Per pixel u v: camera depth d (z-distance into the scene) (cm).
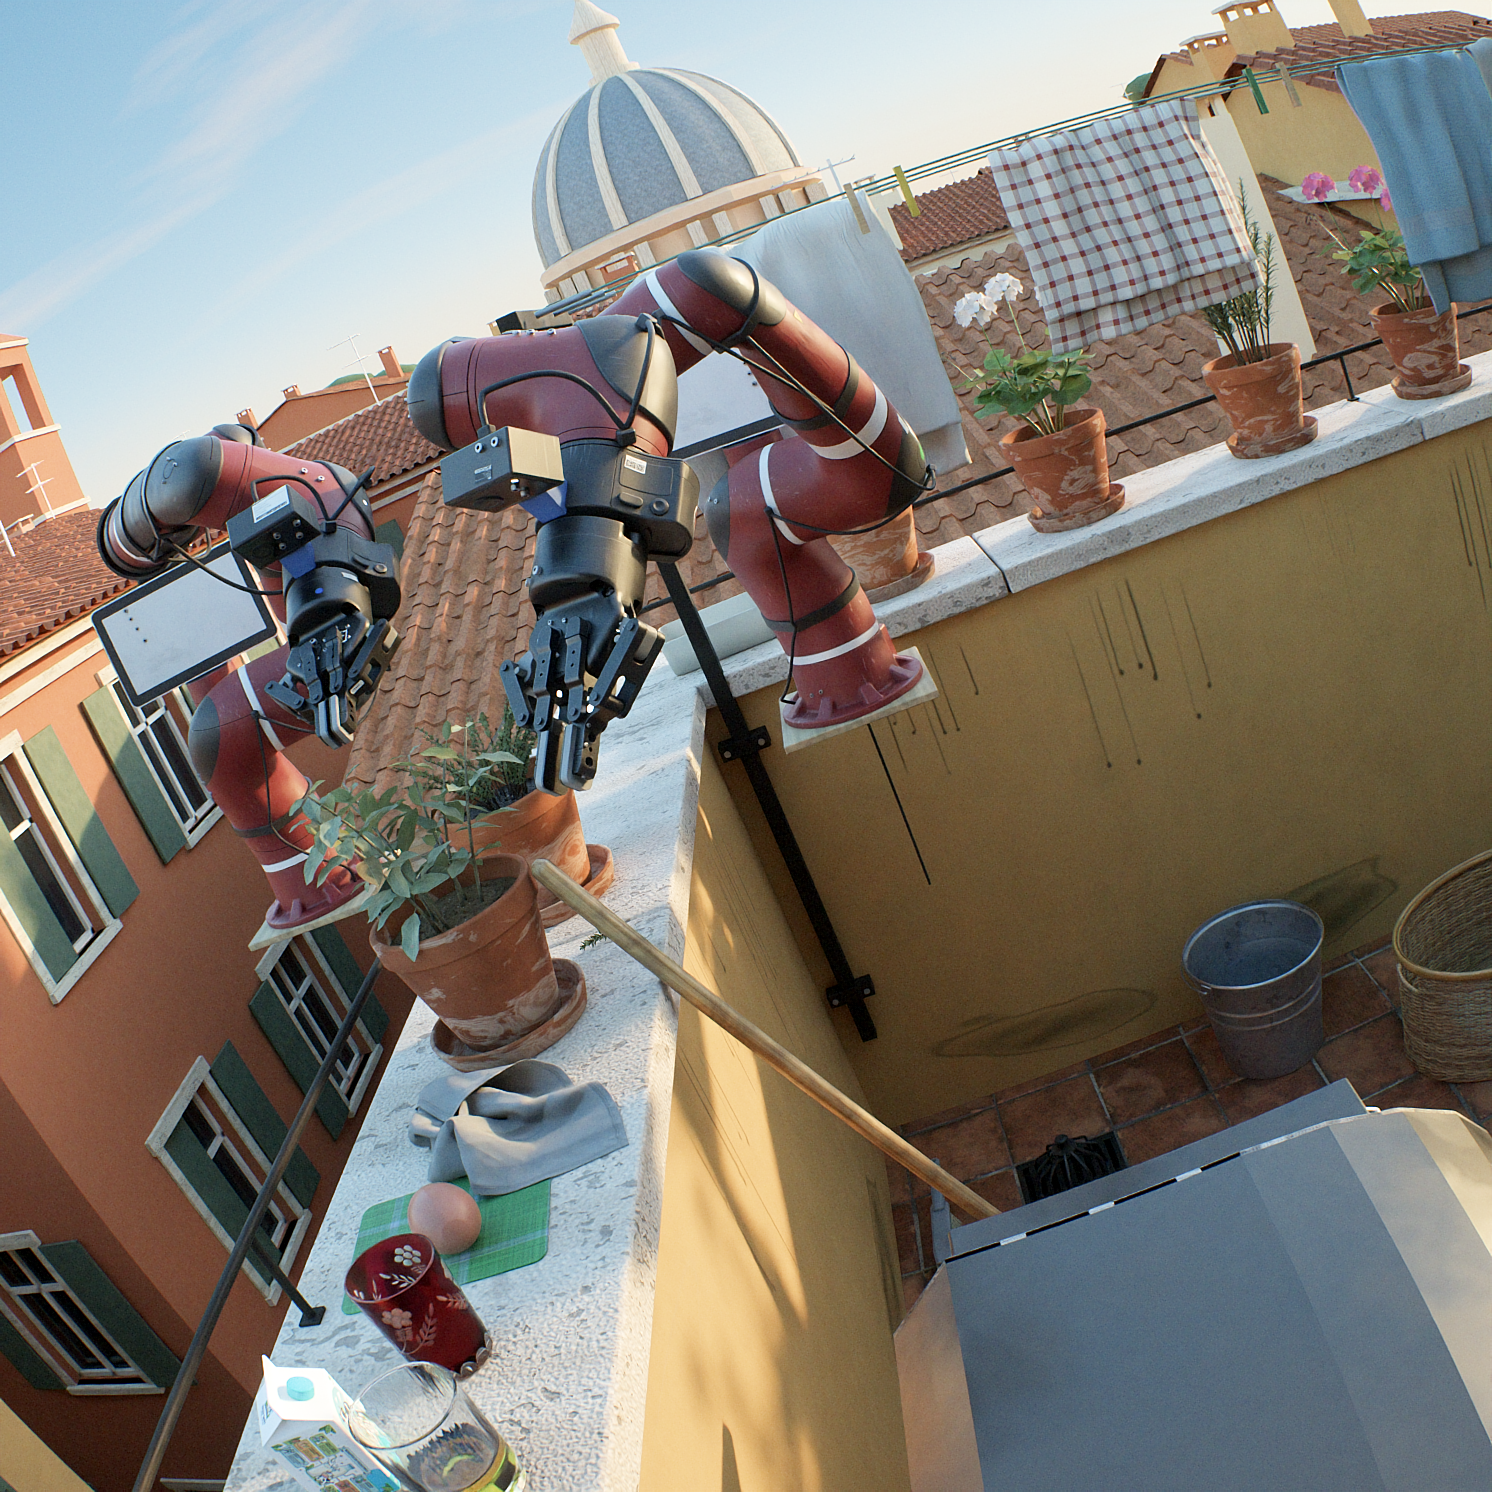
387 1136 118.2
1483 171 176.5
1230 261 181.9
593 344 85.2
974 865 236.6
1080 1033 249.2
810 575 170.0
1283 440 213.1
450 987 120.0
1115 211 182.6
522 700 81.9
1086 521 219.6
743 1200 134.6
